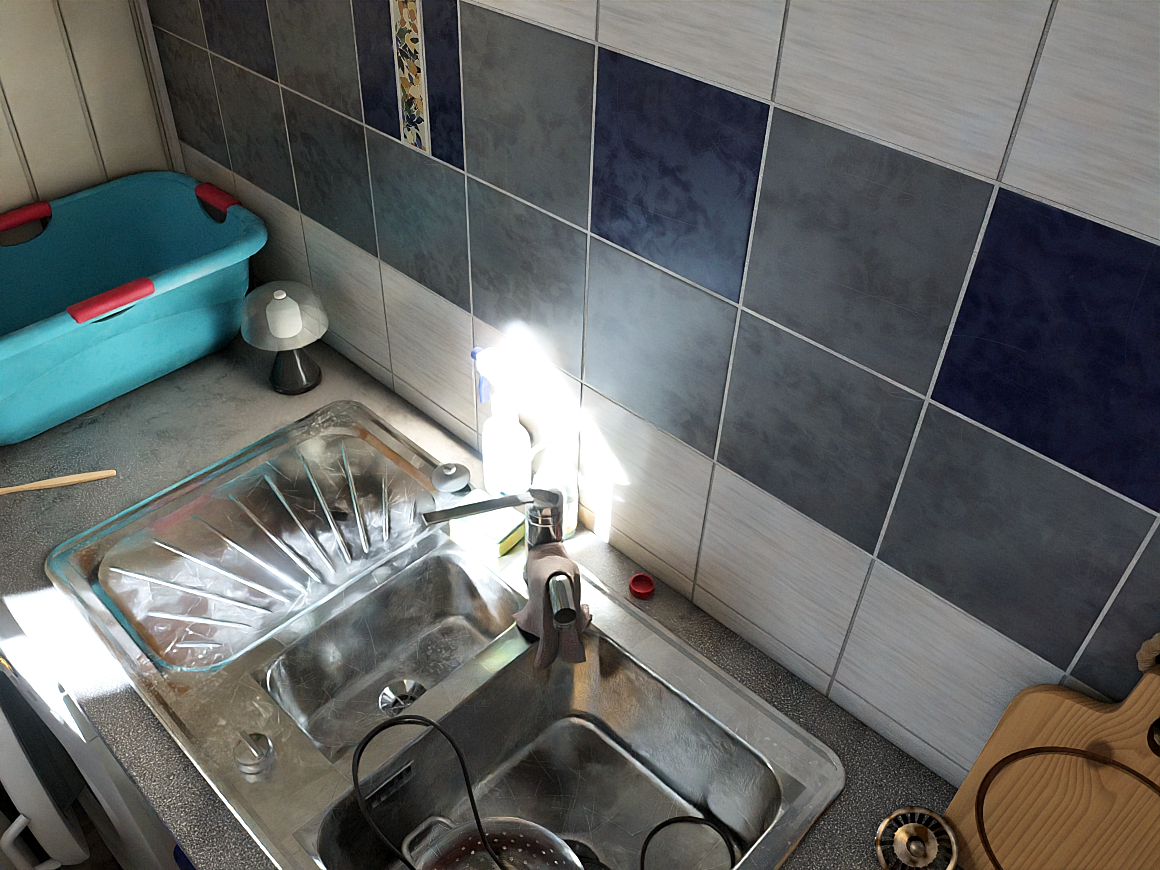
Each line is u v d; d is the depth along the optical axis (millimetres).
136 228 1629
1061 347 705
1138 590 749
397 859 1092
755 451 990
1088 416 715
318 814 956
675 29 819
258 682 1074
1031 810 857
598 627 1152
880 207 760
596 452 1190
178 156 1670
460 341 1296
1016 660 870
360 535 1265
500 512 1251
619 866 1099
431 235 1229
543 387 1207
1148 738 766
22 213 1487
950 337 769
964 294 743
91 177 1576
